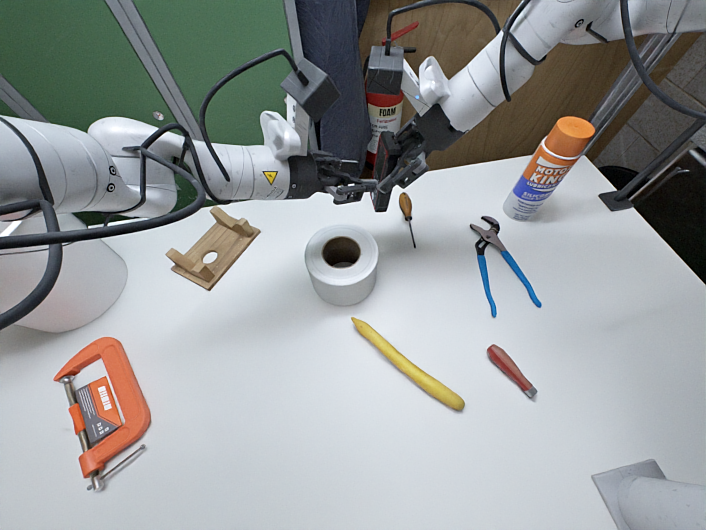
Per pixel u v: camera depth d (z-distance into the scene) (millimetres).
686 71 1249
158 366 581
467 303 640
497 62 352
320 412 533
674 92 1302
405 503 464
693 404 530
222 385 560
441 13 959
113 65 565
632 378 555
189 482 482
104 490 479
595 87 1305
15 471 494
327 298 623
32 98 586
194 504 467
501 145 1496
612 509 448
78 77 571
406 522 452
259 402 544
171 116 665
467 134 1397
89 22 507
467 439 508
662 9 265
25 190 186
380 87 384
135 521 458
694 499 359
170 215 164
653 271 674
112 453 489
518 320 618
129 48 547
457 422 521
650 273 671
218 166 334
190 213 177
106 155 245
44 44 520
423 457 495
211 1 512
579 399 537
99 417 524
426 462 491
